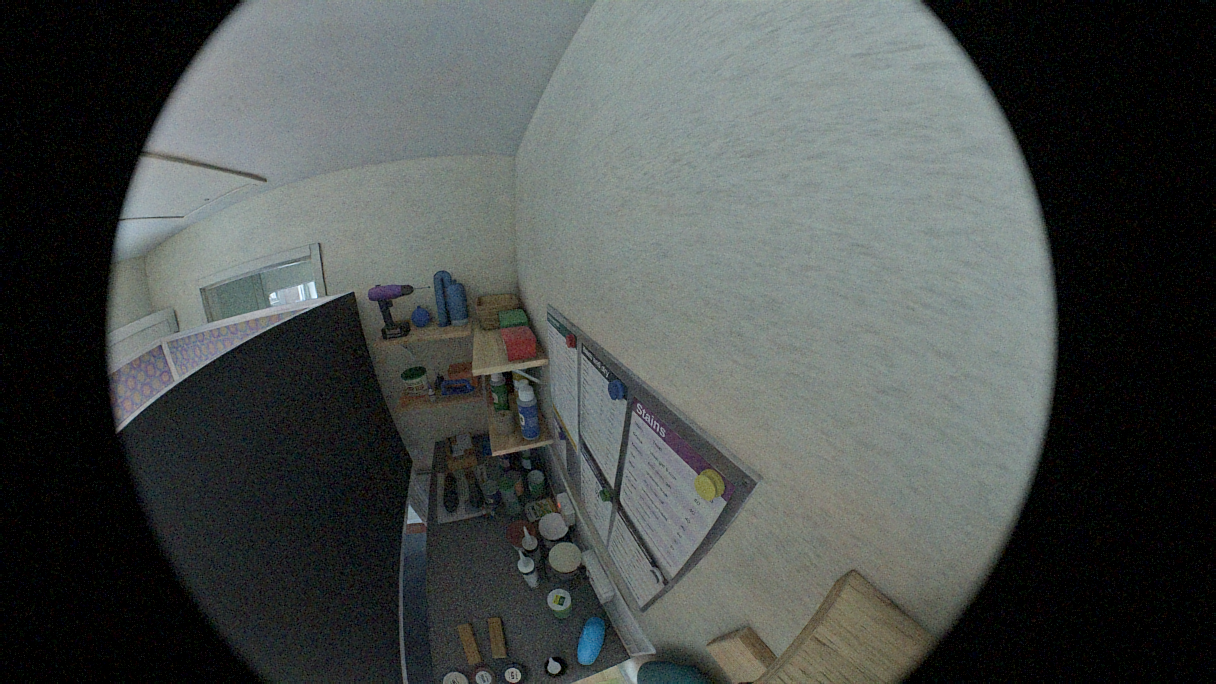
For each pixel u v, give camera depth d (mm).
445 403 964
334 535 324
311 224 655
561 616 459
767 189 109
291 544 186
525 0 177
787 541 101
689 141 151
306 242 667
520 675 276
